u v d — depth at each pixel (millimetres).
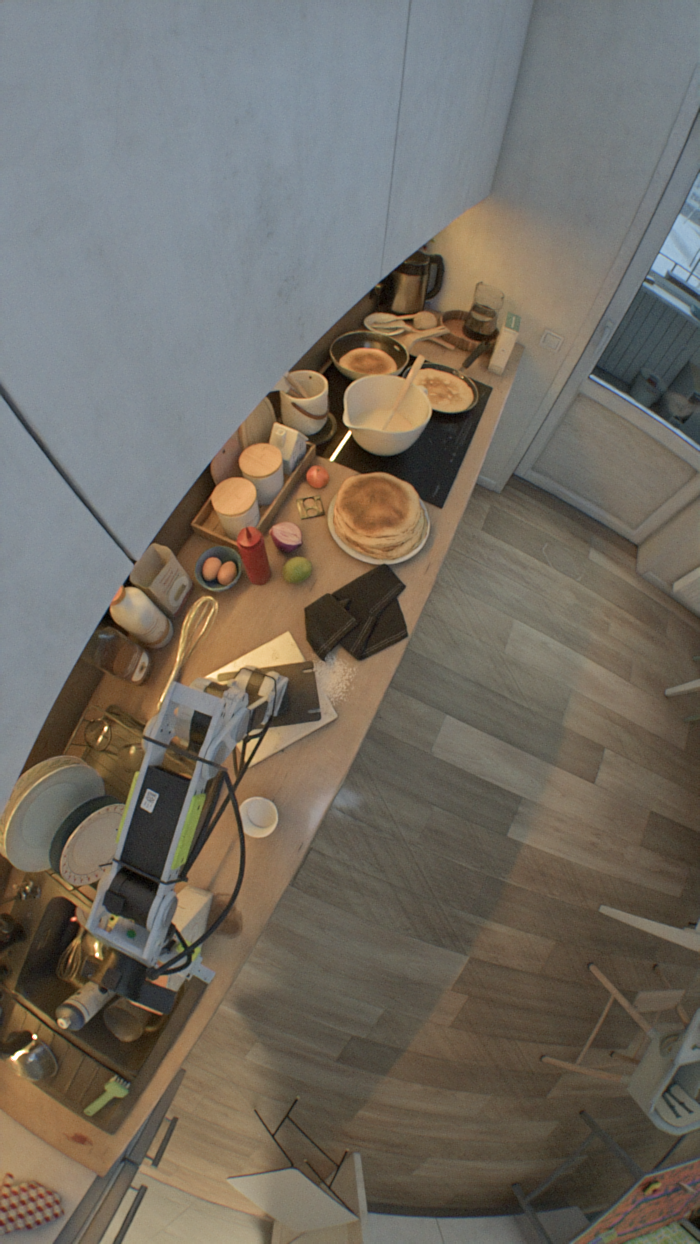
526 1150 927
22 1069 466
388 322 1284
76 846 614
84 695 839
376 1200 827
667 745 1714
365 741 1732
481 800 1654
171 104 106
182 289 236
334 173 273
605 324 1145
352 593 951
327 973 1408
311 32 99
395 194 399
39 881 722
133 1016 770
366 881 1547
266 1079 1197
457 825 1622
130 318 213
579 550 2049
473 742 1734
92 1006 655
